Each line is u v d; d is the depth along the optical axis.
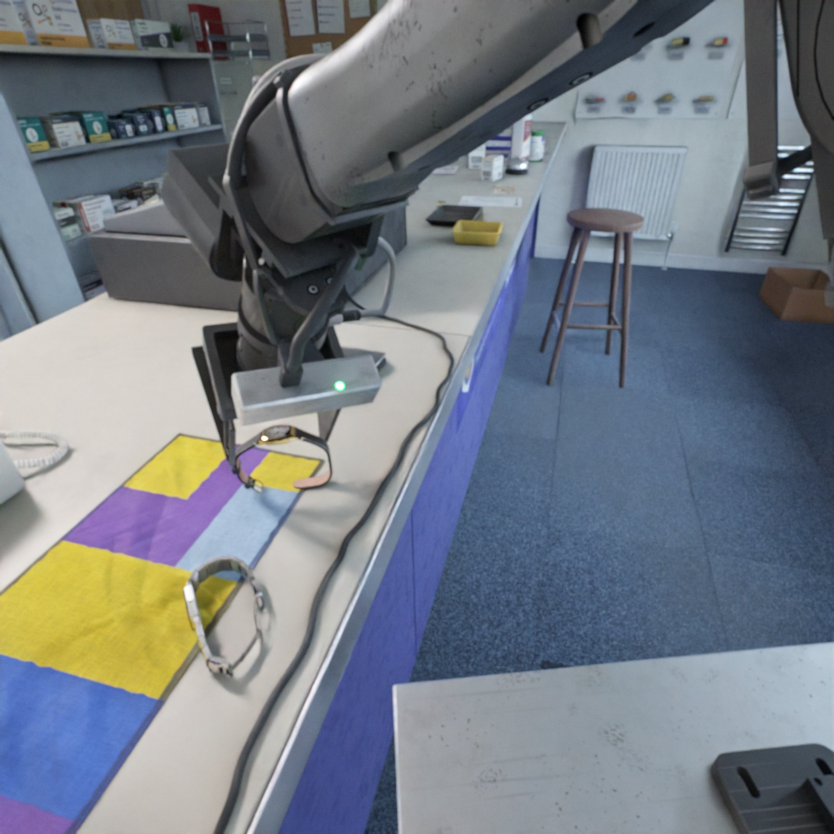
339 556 0.420
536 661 1.366
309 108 0.215
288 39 3.825
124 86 2.474
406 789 0.305
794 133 3.385
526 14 0.147
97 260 0.862
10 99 2.001
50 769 0.298
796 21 0.101
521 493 1.901
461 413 1.426
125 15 4.037
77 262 2.360
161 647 0.359
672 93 3.418
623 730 0.331
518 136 1.969
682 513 1.809
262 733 0.314
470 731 0.331
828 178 0.118
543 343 2.779
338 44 3.760
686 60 3.311
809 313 3.101
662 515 1.802
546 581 1.578
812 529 1.742
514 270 2.362
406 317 0.826
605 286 3.650
